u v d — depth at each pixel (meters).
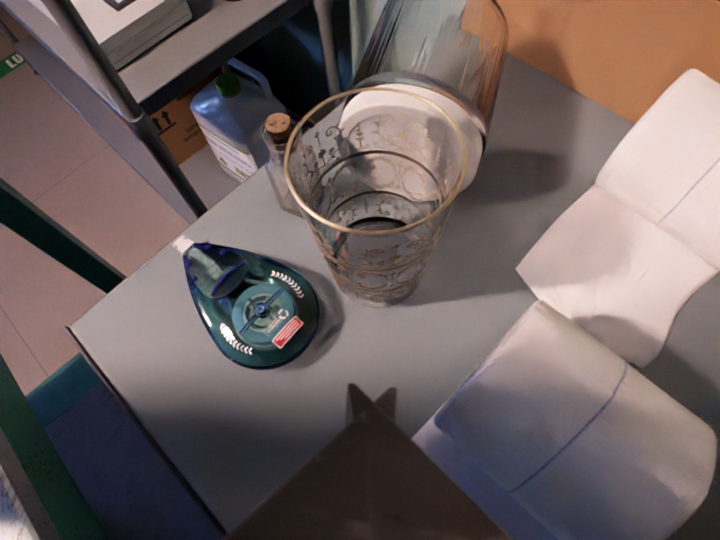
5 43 1.553
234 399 0.215
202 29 0.662
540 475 0.148
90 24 0.606
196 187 1.099
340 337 0.225
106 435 0.743
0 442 0.203
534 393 0.149
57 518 0.201
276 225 0.254
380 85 0.198
